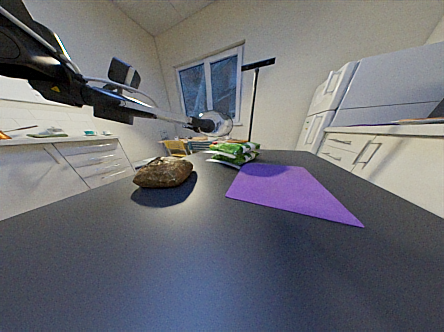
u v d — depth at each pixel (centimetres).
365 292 9.3
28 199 73.0
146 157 182.7
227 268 11.2
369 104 74.4
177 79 183.8
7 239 15.3
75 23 99.9
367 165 51.9
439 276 10.1
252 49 125.7
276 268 11.1
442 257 11.5
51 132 93.5
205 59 154.0
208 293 9.5
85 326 8.1
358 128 56.0
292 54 115.3
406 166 38.0
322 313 8.3
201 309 8.7
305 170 36.0
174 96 194.6
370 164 50.6
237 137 183.4
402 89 66.5
